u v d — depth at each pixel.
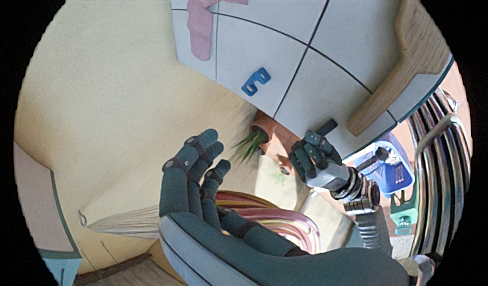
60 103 0.115
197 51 0.294
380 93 0.113
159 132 0.547
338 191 0.192
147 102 0.399
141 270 0.943
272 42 0.189
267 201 1.005
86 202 0.298
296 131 0.307
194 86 0.554
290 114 0.284
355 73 0.139
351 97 0.169
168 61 0.362
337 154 0.166
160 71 0.363
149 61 0.304
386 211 1.134
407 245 0.906
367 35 0.088
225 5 0.168
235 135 1.579
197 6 0.188
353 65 0.134
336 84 0.173
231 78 0.315
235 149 2.039
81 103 0.181
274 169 2.147
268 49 0.204
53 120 0.107
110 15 0.108
